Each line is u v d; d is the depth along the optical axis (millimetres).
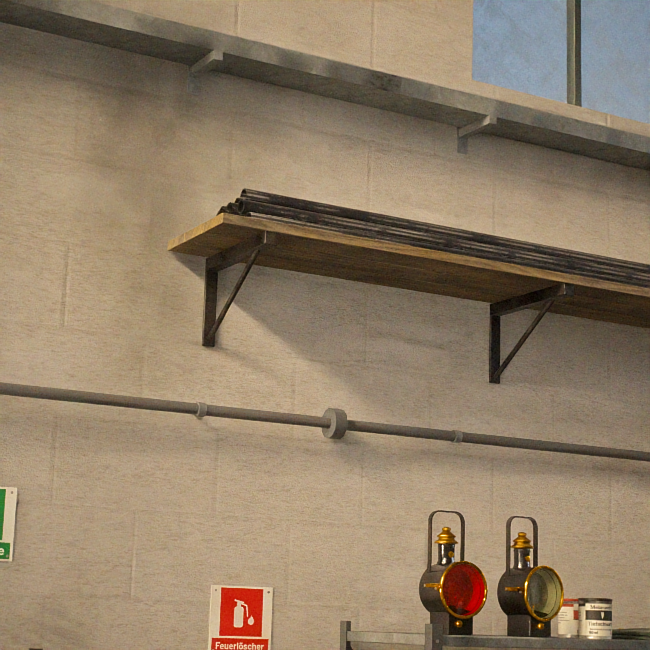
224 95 4485
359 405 4548
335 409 4402
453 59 4953
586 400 5003
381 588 4482
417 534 4578
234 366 4353
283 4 4646
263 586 4284
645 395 5139
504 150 5000
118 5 4353
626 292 4647
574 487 4917
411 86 4632
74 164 4201
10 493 3950
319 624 4356
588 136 4971
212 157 4429
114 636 4035
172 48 4291
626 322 5092
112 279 4202
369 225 4324
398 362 4645
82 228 4181
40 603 3946
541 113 4883
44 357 4063
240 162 4475
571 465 4925
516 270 4440
